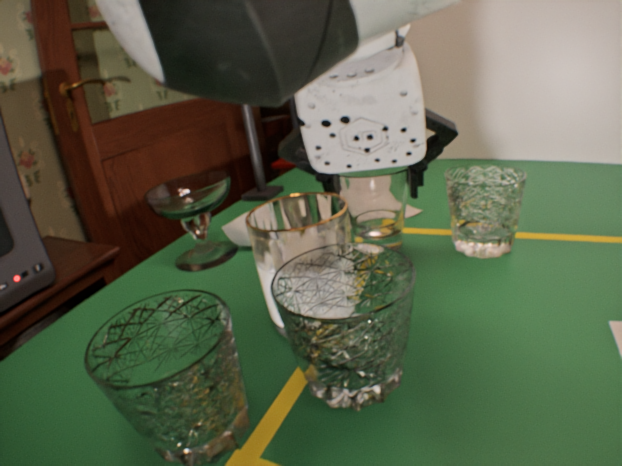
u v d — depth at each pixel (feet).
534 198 1.633
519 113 2.154
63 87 2.923
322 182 1.154
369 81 0.742
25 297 1.992
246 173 5.612
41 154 3.276
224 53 0.237
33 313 2.090
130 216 3.858
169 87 0.303
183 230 4.590
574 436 0.547
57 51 2.796
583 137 2.023
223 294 1.244
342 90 0.799
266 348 0.955
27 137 3.098
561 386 0.664
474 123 2.314
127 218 3.830
